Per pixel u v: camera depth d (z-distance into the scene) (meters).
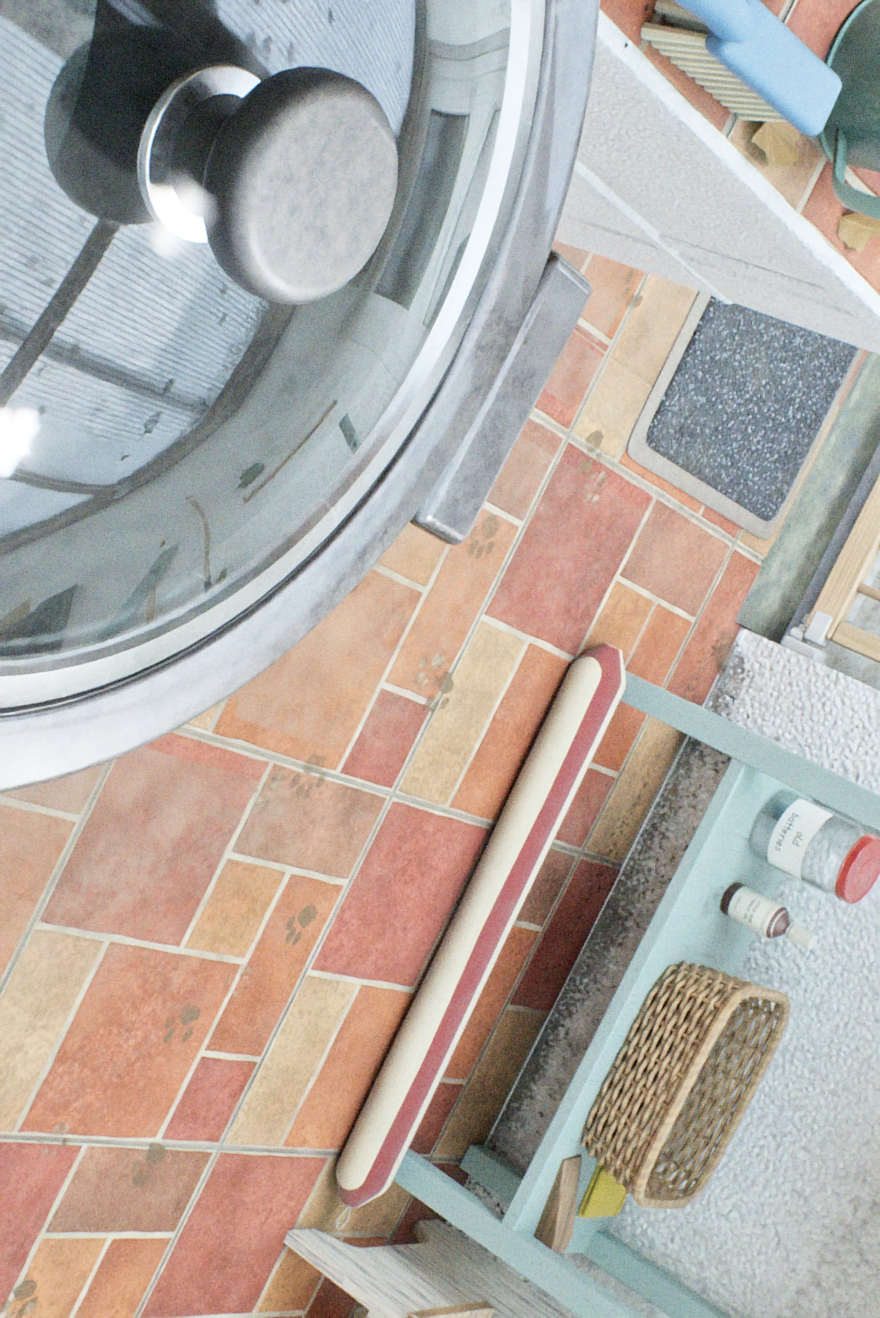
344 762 2.278
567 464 2.369
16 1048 2.061
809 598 2.909
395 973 2.518
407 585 2.238
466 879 2.555
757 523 2.733
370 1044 2.538
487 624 2.375
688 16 1.151
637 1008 2.534
